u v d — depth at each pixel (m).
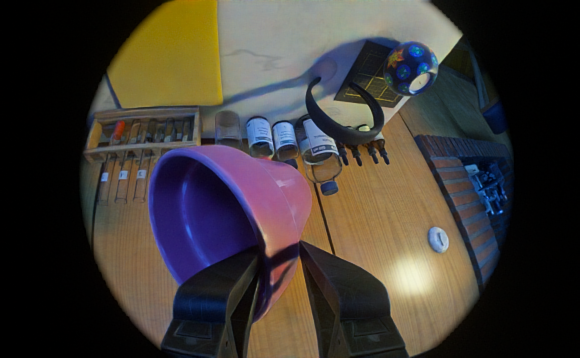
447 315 0.407
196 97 0.313
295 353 0.299
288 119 0.427
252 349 0.286
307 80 0.346
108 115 0.286
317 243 0.408
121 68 0.230
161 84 0.276
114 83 0.245
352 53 0.312
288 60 0.302
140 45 0.213
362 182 0.525
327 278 0.074
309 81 0.349
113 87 0.250
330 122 0.280
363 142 0.300
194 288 0.062
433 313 0.401
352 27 0.270
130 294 0.266
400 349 0.050
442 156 0.686
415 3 0.240
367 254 0.428
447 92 1.108
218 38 0.246
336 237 0.427
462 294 0.448
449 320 0.401
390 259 0.439
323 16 0.249
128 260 0.290
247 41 0.260
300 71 0.326
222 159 0.116
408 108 0.812
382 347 0.050
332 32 0.273
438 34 0.294
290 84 0.346
